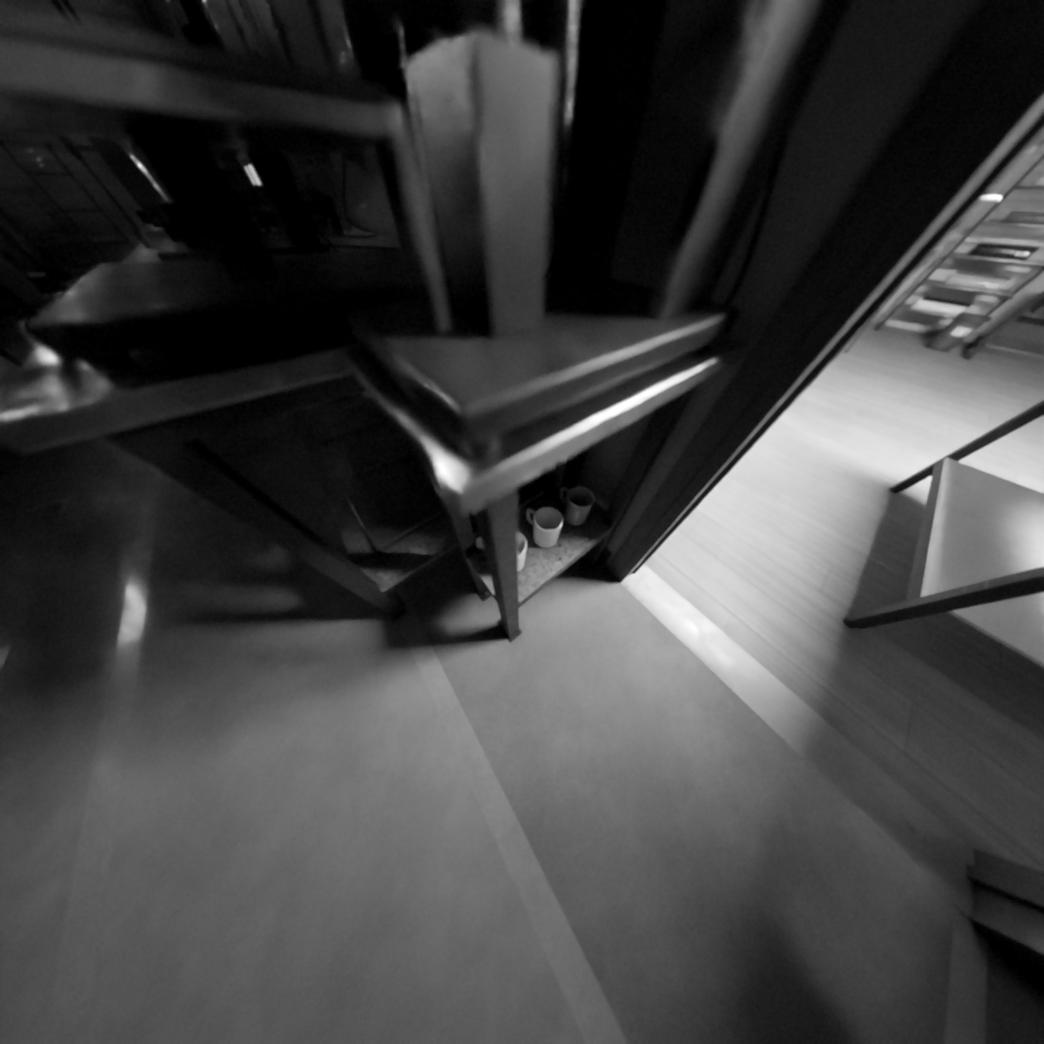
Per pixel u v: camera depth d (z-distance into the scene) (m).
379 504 0.890
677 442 0.532
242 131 0.248
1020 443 1.628
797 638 0.851
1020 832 0.597
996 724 0.722
